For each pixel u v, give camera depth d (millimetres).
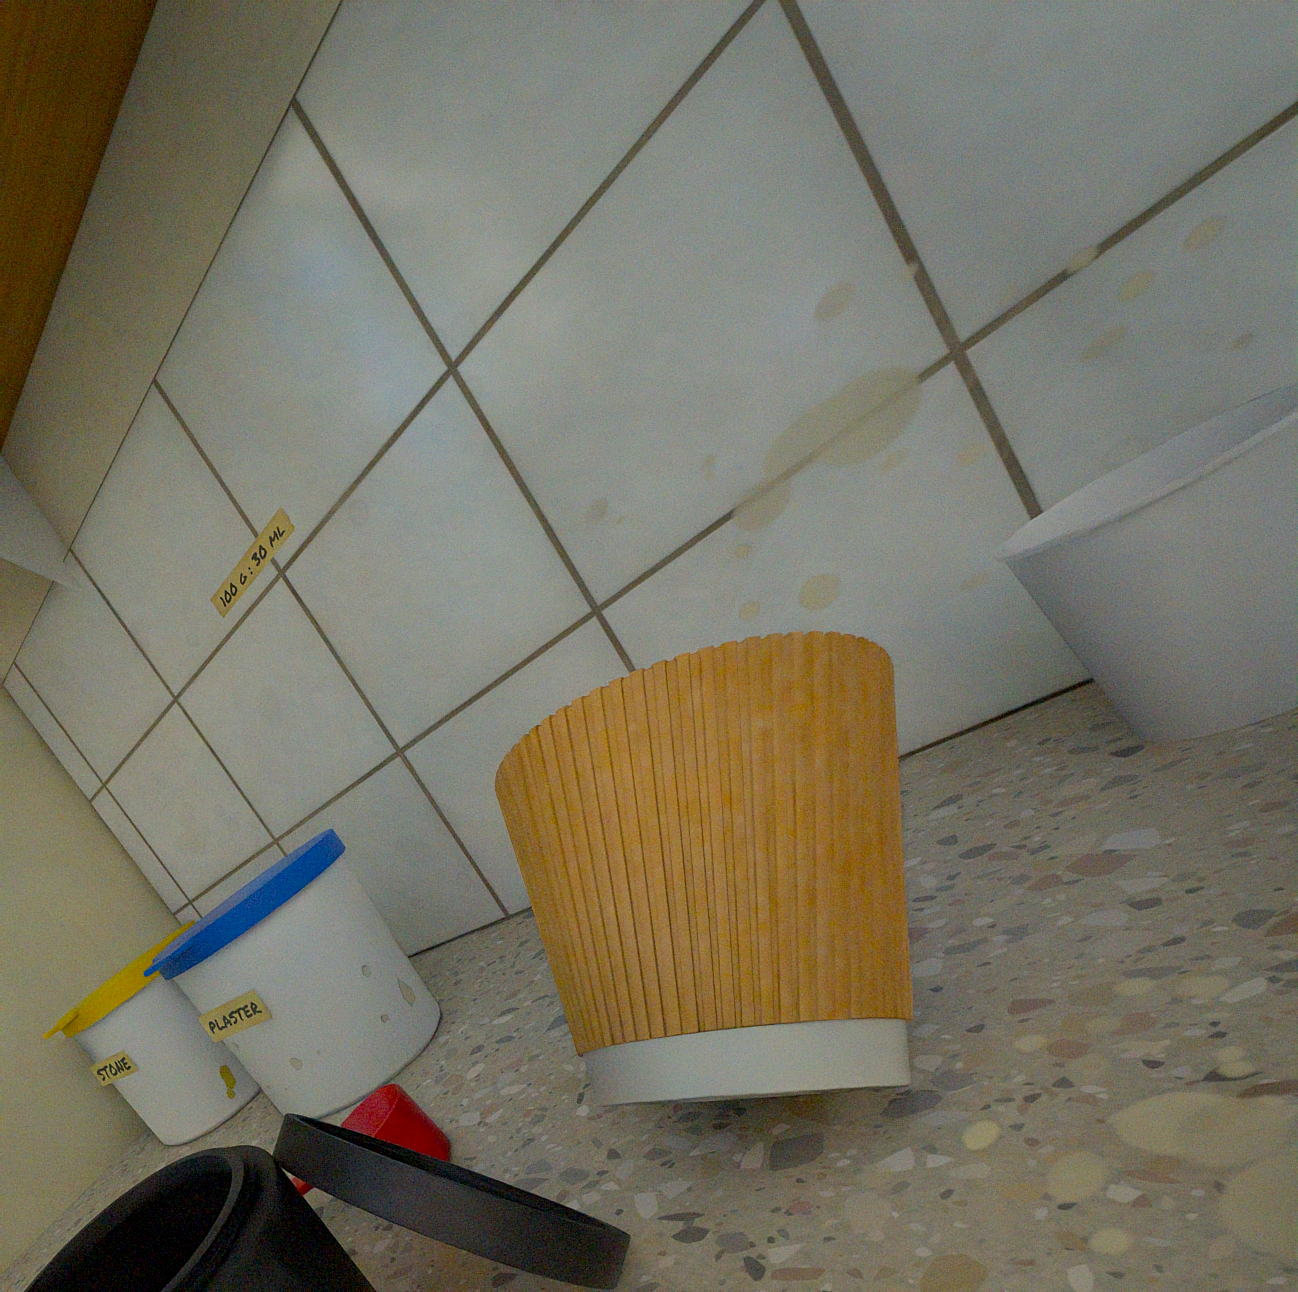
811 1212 187
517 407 381
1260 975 166
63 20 367
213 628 566
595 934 202
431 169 350
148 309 478
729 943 177
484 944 534
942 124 264
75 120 414
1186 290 254
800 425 325
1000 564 312
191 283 454
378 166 361
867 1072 171
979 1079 189
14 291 485
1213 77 231
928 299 286
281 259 407
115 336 501
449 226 358
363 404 422
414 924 608
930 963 234
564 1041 340
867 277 292
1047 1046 184
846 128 276
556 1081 316
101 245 474
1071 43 242
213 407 473
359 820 583
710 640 386
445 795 526
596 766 196
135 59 406
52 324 524
